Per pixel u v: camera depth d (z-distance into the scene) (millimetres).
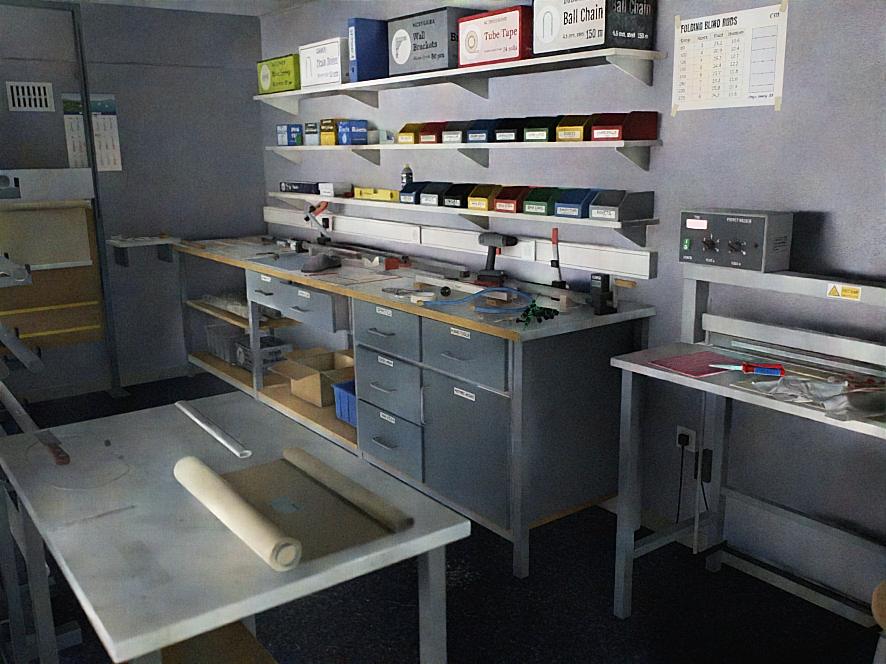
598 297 2886
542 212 3212
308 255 4631
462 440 3017
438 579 1451
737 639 2532
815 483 2664
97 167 5001
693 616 2658
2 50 4550
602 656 2458
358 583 2890
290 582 1235
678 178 2921
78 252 4914
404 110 4215
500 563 3012
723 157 2763
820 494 2655
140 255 5263
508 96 3571
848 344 2245
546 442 2919
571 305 3050
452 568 2982
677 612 2682
